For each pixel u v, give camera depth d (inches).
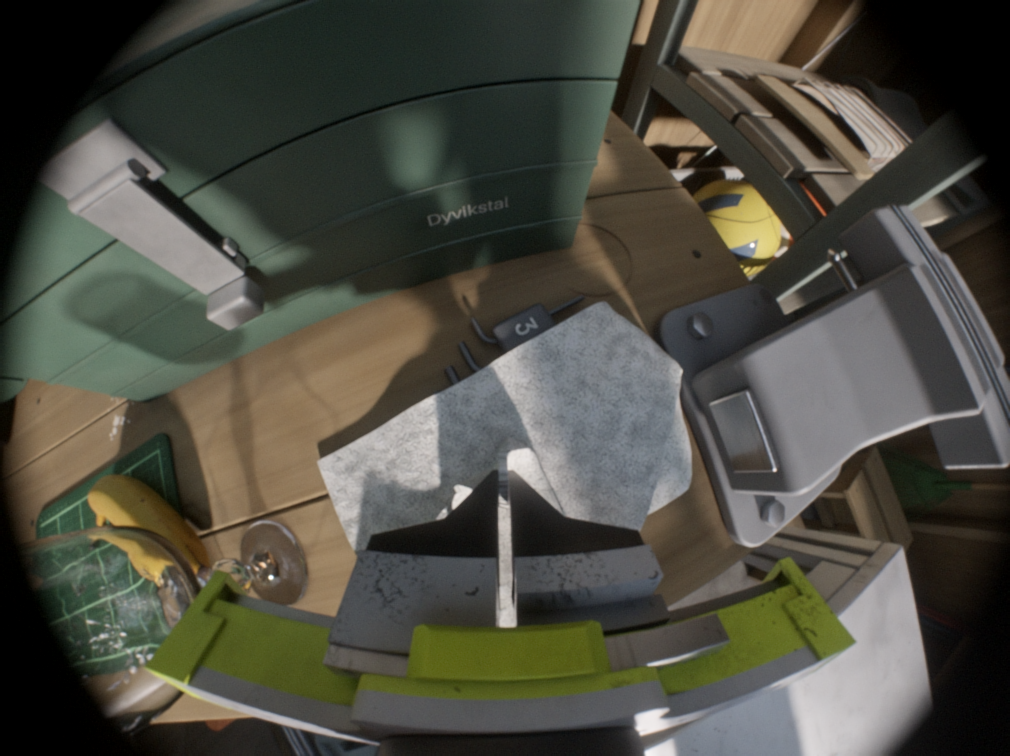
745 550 6.53
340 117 3.05
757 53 14.00
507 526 5.74
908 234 3.30
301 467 6.76
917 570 27.58
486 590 2.57
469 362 7.13
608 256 8.32
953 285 3.08
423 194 5.04
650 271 8.27
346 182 4.16
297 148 3.18
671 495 6.52
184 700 4.69
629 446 6.09
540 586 2.62
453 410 6.71
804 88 9.13
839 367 4.50
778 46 13.34
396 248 6.27
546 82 3.45
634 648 2.00
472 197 5.58
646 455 6.09
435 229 6.14
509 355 6.73
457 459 6.47
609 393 6.28
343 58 2.33
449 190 5.21
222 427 6.87
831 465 4.26
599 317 6.76
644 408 6.15
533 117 4.06
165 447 6.46
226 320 4.57
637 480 6.06
